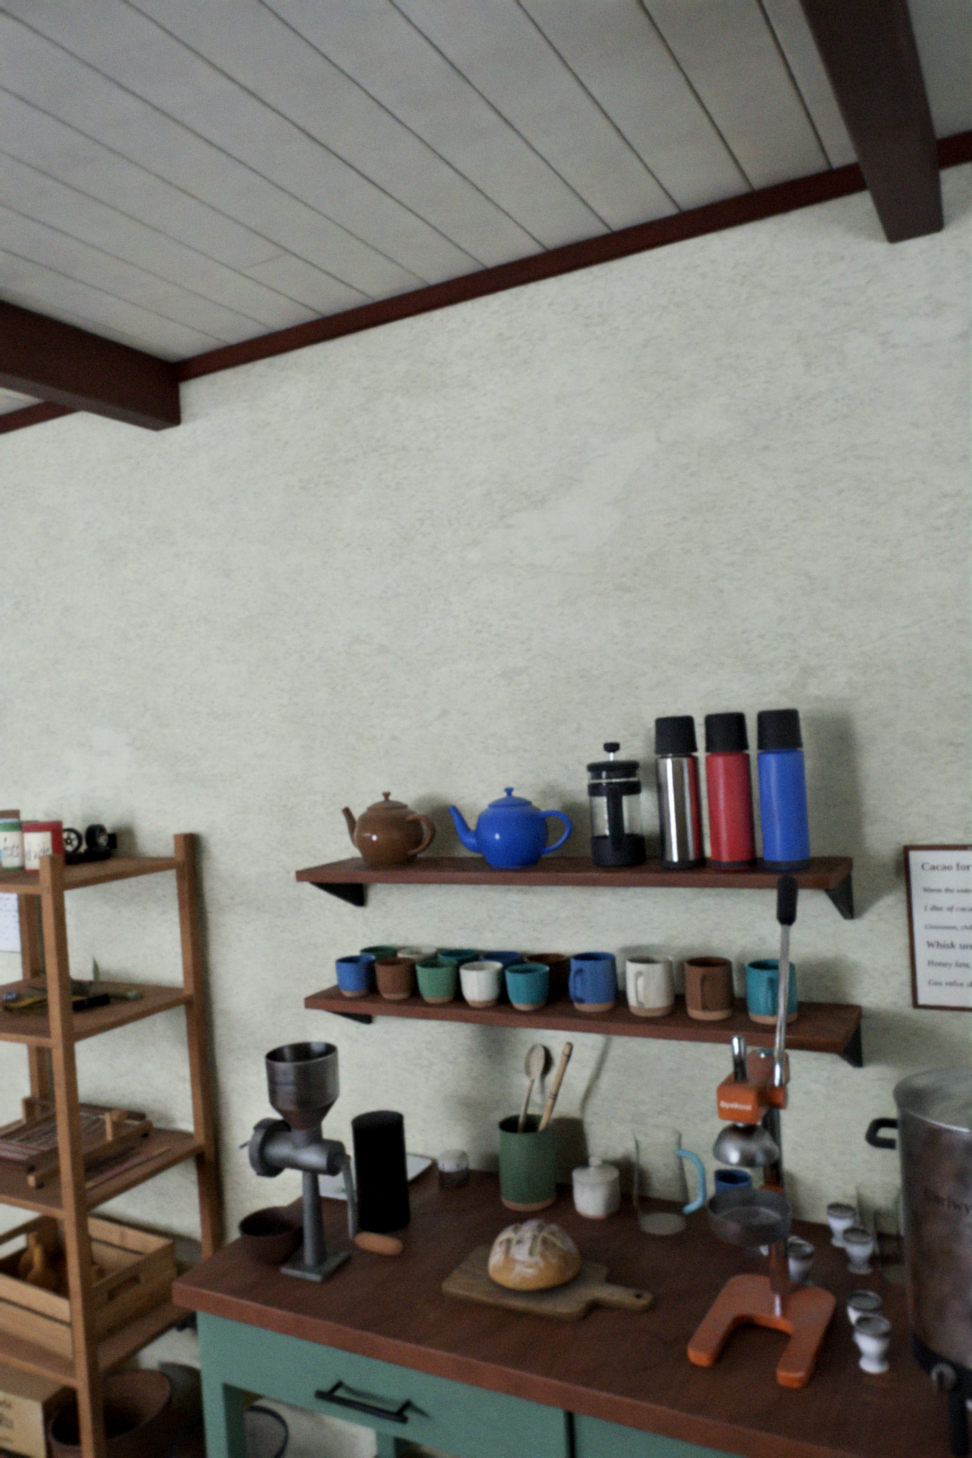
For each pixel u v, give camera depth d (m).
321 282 2.145
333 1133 2.398
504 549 2.148
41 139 1.571
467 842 2.046
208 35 1.365
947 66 1.532
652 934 2.025
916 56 1.450
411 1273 1.807
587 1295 1.671
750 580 1.916
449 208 1.872
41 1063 2.802
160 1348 2.680
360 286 2.177
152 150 1.623
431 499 2.225
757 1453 1.347
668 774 1.826
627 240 1.987
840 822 1.855
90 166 1.655
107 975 2.724
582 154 1.719
